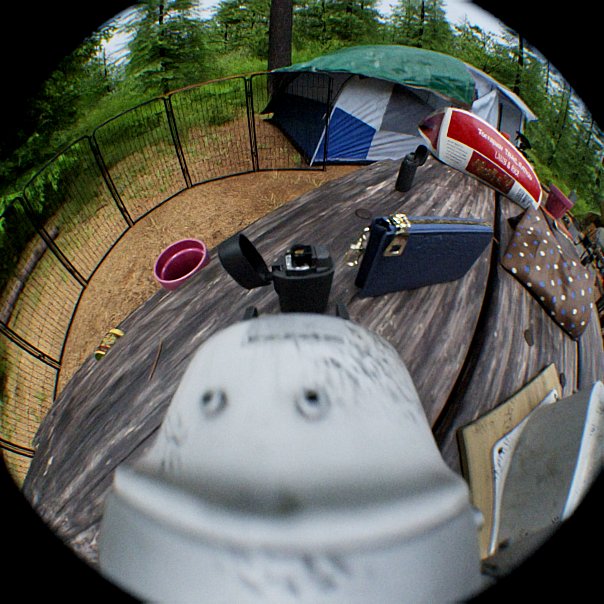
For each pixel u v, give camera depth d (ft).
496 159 0.950
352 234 0.686
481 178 1.169
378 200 0.818
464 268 0.532
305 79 7.007
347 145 6.005
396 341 0.488
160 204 5.156
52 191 4.728
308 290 0.421
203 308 0.525
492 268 0.736
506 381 0.409
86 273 3.525
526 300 0.566
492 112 4.481
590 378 0.309
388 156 6.524
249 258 0.400
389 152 6.384
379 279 0.476
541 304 0.560
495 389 0.402
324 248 0.377
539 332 0.488
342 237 0.676
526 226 0.652
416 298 0.556
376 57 3.272
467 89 3.393
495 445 0.284
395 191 0.881
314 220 0.722
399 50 3.027
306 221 0.718
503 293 0.578
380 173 0.988
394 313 0.530
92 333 2.957
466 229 0.392
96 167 6.691
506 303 0.554
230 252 0.319
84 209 5.742
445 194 0.936
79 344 2.782
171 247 1.544
